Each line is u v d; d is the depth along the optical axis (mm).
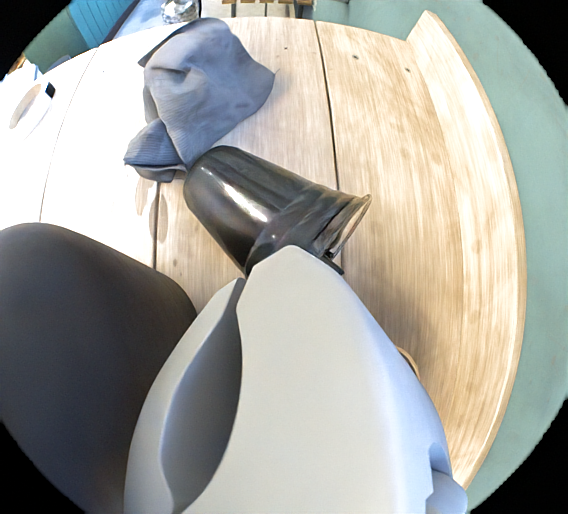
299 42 225
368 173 215
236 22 224
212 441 53
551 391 79
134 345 75
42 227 63
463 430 164
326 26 232
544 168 112
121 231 195
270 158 209
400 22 261
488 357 161
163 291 129
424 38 199
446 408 201
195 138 181
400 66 234
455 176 215
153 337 92
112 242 194
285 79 218
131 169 200
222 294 89
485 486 91
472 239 197
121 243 194
